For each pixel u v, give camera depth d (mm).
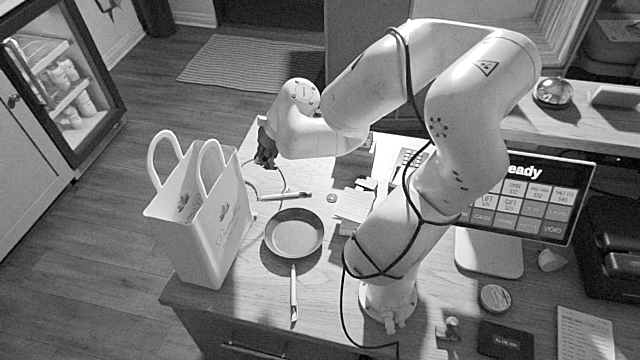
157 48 3052
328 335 864
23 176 1828
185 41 3106
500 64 449
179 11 3224
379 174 1155
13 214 1812
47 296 1772
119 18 2931
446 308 895
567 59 1990
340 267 967
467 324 871
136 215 2043
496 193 858
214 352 1180
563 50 2024
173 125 2480
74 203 2105
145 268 1847
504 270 936
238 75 2789
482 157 437
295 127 723
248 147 1241
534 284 926
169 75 2822
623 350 830
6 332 1675
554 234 858
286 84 760
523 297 907
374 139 1205
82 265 1866
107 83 2213
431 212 558
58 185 2011
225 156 913
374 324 876
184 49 3034
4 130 1709
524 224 865
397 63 501
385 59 501
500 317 879
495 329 848
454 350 837
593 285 873
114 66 2911
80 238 1963
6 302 1761
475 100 420
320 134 739
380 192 1112
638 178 1099
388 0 1794
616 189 1097
